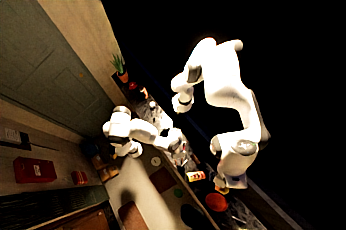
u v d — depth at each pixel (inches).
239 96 17.57
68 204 54.13
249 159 15.85
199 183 38.59
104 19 44.49
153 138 23.77
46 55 45.88
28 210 40.52
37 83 51.20
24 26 38.78
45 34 41.63
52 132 74.07
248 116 18.33
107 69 58.51
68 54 48.16
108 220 83.88
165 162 77.79
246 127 19.32
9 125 55.05
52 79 52.65
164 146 30.14
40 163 52.04
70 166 72.52
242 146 16.06
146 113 50.46
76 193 61.68
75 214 61.55
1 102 50.39
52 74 50.96
